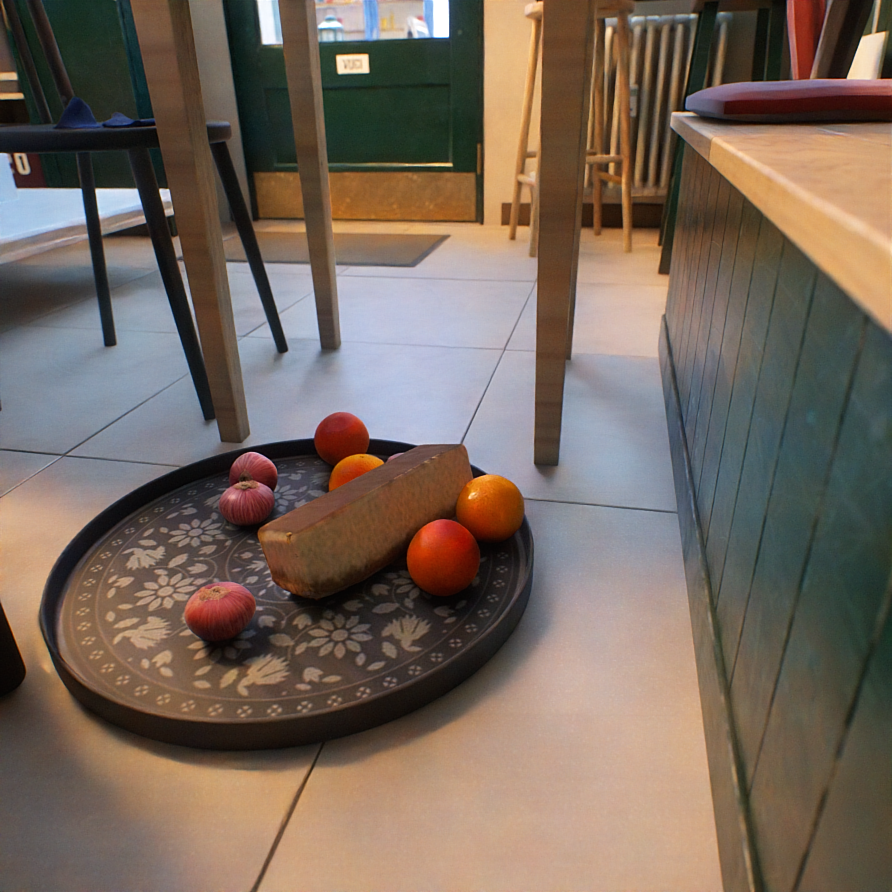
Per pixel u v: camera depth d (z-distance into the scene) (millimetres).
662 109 2568
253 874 507
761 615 467
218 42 2797
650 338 1558
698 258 965
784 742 393
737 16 2399
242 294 1979
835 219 280
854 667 302
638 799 554
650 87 2442
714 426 718
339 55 2724
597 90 2376
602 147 2472
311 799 560
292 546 708
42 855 523
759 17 2028
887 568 277
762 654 456
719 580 624
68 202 2025
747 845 440
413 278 2108
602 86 2368
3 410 1276
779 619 423
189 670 673
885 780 263
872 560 292
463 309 1797
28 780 581
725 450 646
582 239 2580
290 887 498
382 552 778
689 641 709
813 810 338
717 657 585
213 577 802
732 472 605
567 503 950
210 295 1025
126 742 613
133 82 2501
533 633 725
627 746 598
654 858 511
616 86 2456
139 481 1030
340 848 523
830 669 330
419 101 2736
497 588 773
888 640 271
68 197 2127
